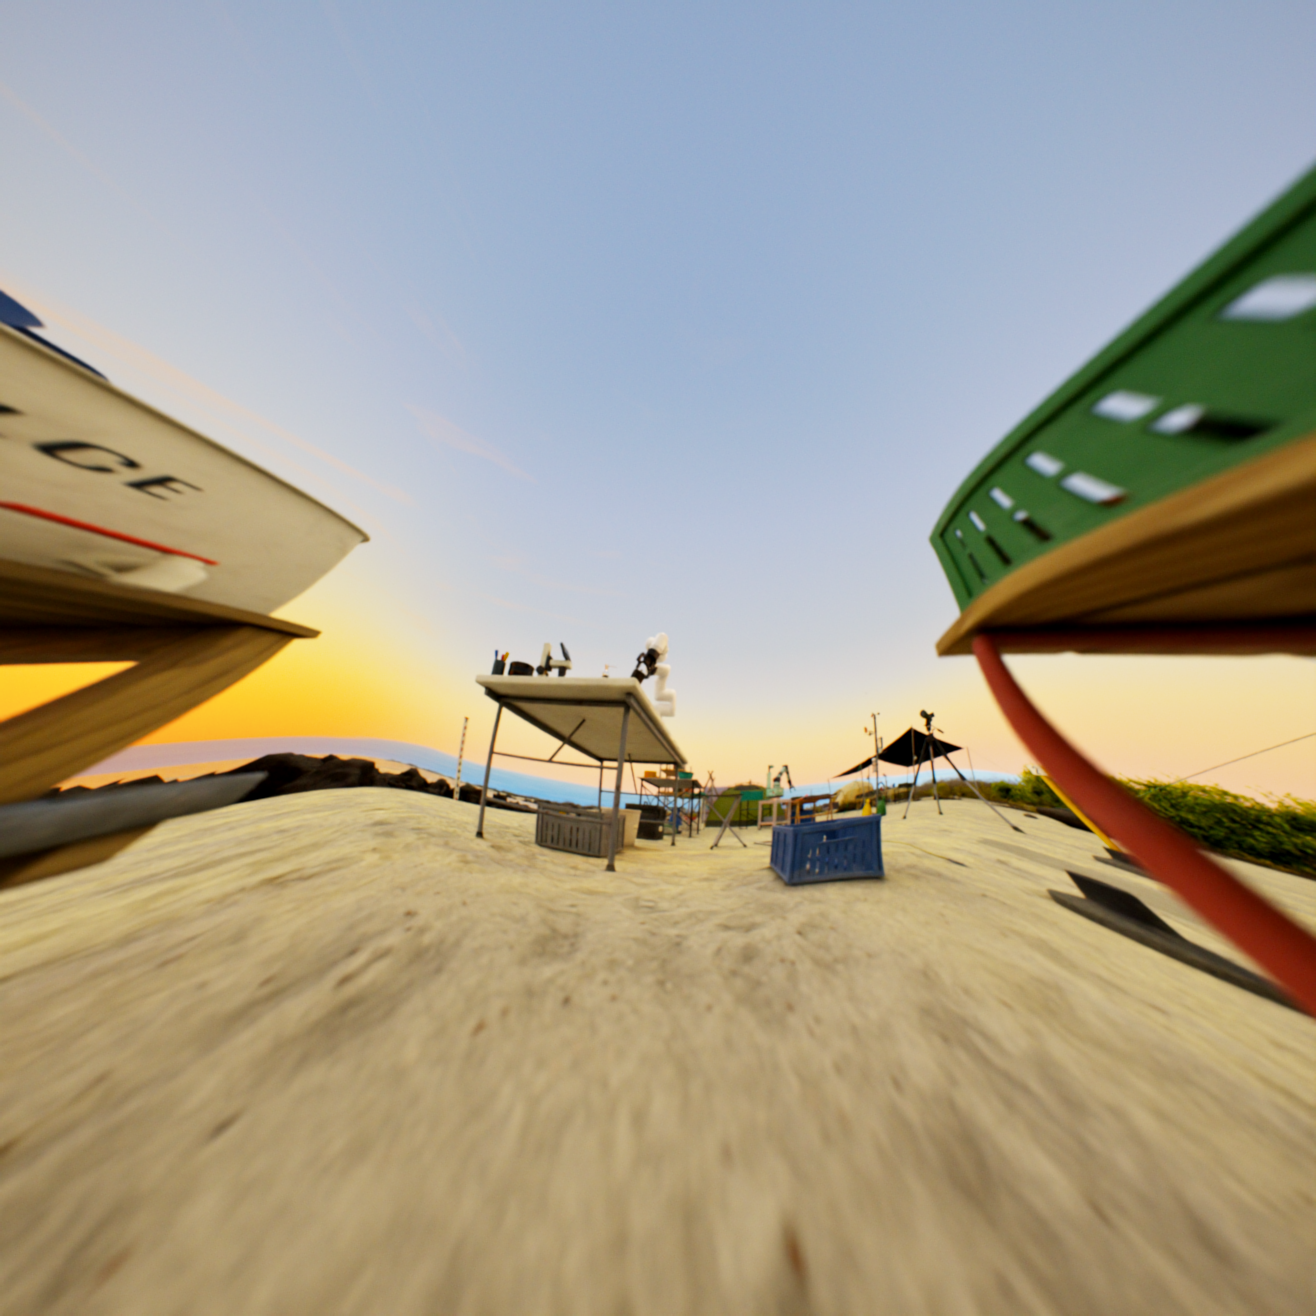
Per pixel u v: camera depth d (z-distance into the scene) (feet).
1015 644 1.000
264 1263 0.752
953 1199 0.831
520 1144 0.764
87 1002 1.520
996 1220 0.839
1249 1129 1.372
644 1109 0.791
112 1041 1.293
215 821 4.559
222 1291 0.748
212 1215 0.826
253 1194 0.826
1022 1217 0.863
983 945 1.736
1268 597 0.879
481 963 1.162
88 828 1.257
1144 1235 0.950
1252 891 0.720
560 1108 0.795
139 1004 1.414
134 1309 0.773
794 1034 0.972
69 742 1.557
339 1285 0.707
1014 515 0.980
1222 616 0.949
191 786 1.345
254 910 1.836
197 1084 1.055
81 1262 0.848
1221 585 0.837
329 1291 0.707
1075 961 1.948
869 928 1.606
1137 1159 1.088
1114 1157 1.061
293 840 2.987
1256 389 0.734
